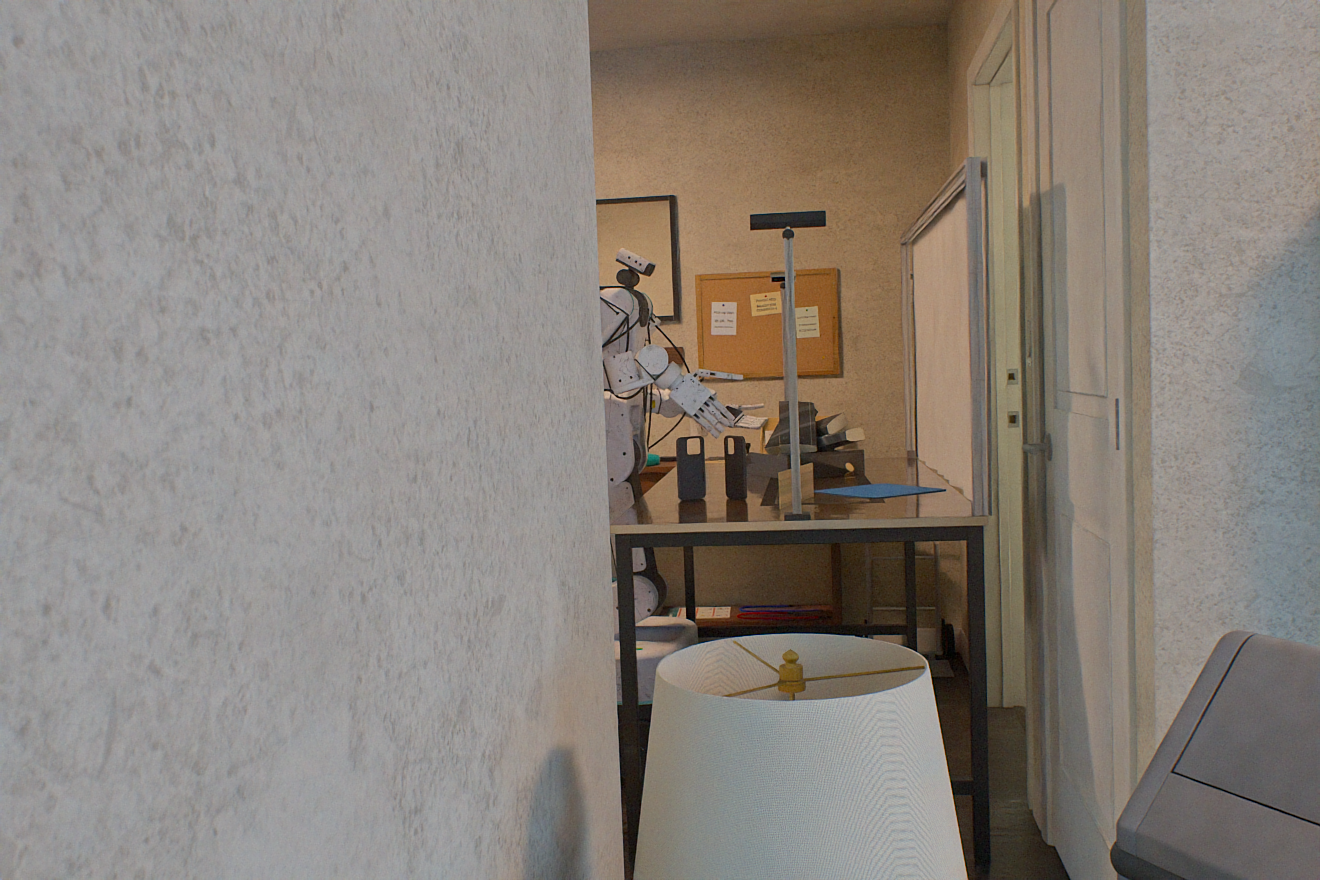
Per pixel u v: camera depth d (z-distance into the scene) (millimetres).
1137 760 2030
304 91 559
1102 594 2280
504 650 867
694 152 4821
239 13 498
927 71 4674
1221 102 1831
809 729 836
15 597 351
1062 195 2544
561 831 1026
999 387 3957
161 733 425
